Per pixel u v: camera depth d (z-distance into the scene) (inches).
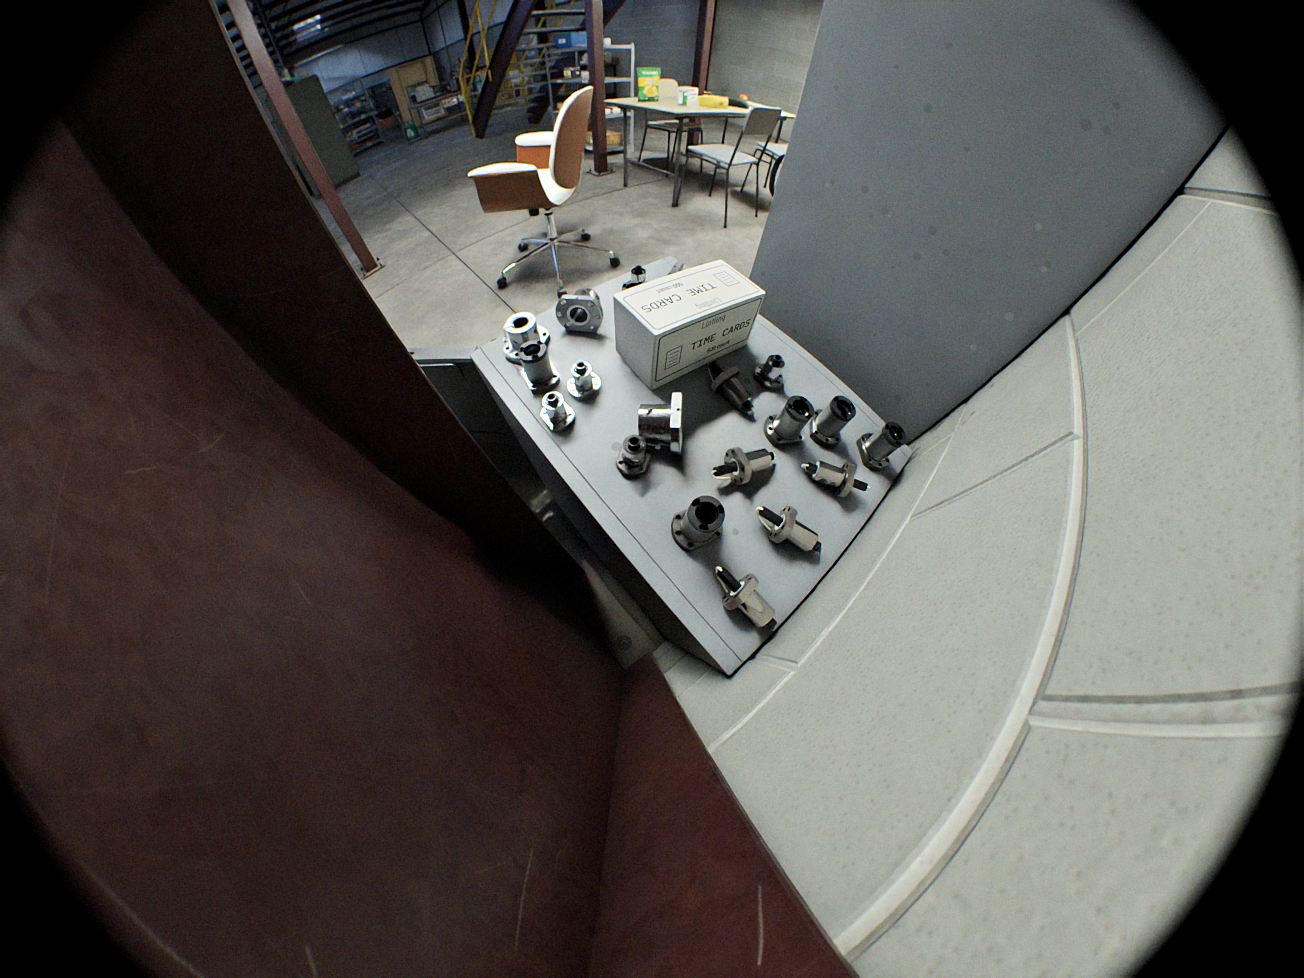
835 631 9.71
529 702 10.03
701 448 17.50
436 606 9.16
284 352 6.77
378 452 11.85
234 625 2.54
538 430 17.80
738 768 6.91
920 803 2.63
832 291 18.54
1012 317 9.97
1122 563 2.01
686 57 122.58
